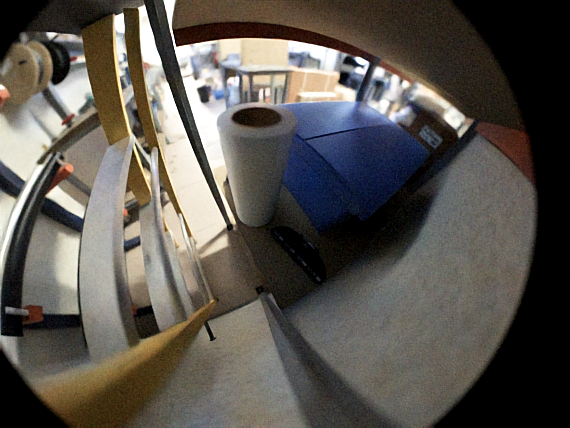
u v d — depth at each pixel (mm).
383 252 253
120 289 116
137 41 124
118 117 235
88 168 736
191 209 1124
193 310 531
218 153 1480
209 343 278
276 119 207
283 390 70
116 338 80
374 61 336
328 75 1130
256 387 85
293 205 451
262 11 108
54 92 237
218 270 878
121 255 145
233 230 1025
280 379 87
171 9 2032
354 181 212
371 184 209
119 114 231
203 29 166
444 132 242
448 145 245
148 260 385
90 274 113
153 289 339
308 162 284
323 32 202
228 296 792
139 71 173
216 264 899
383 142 288
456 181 150
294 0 63
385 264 197
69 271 376
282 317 249
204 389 95
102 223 152
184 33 158
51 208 332
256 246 386
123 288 121
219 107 2186
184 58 3564
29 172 233
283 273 346
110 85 171
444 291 50
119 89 190
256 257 370
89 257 125
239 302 772
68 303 288
